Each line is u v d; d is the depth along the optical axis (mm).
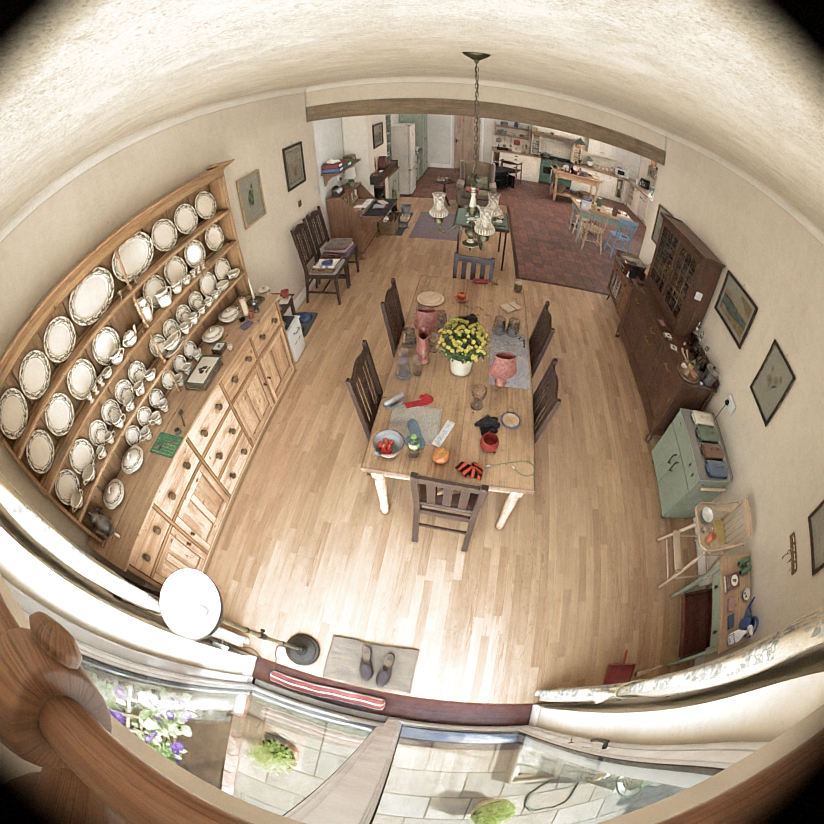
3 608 50
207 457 2572
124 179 1509
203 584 1147
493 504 2959
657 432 3150
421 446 2412
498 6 274
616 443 3291
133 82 295
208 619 1090
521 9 263
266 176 3295
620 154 7998
